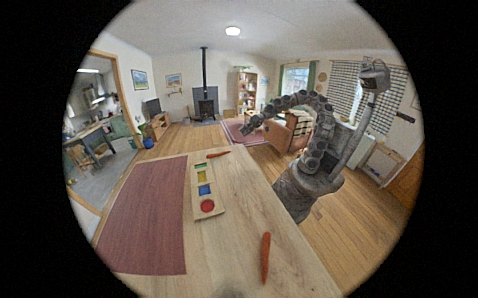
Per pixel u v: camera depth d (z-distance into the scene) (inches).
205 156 24.32
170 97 114.97
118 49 26.56
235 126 121.25
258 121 22.83
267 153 76.59
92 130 33.77
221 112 156.72
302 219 28.92
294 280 5.07
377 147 38.79
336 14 17.29
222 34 62.65
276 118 124.21
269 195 15.91
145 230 8.14
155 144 81.00
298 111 60.28
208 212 12.72
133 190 12.86
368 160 50.60
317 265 5.87
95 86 47.44
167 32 41.55
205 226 11.03
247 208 13.91
